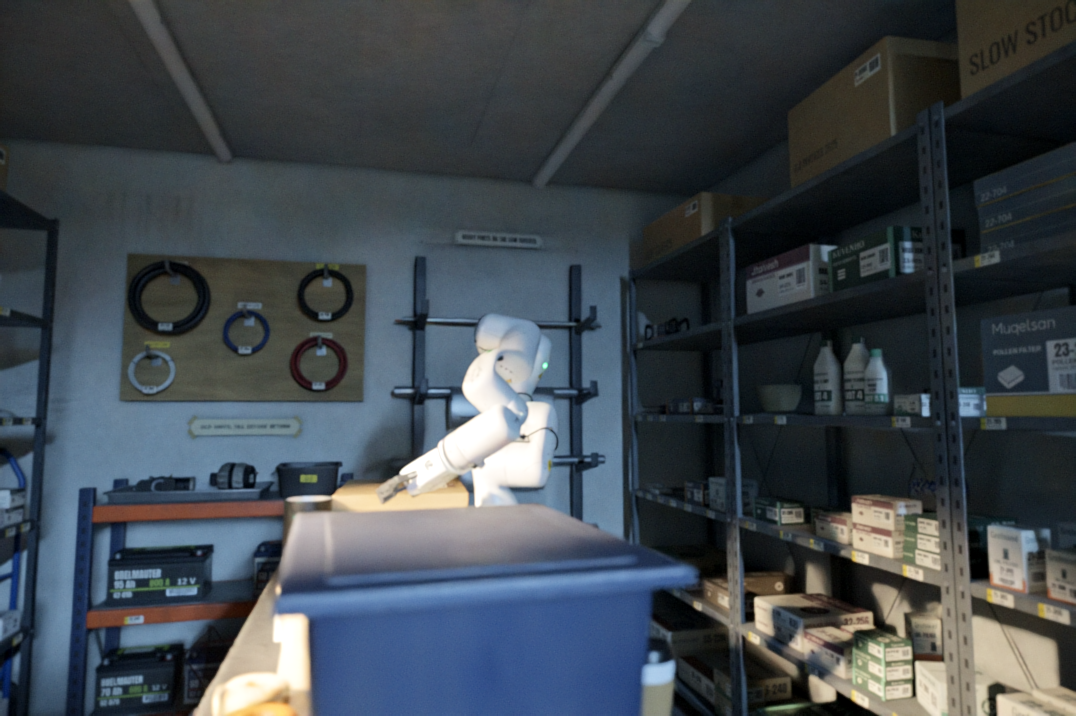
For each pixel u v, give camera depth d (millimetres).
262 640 1180
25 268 3078
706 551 3351
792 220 2536
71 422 3069
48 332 2602
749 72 2524
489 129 3026
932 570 1691
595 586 591
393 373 3434
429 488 1346
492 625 583
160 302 3157
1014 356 1524
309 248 3387
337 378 3241
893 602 2390
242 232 3317
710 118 2918
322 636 549
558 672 600
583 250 3741
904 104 1891
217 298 3219
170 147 3222
